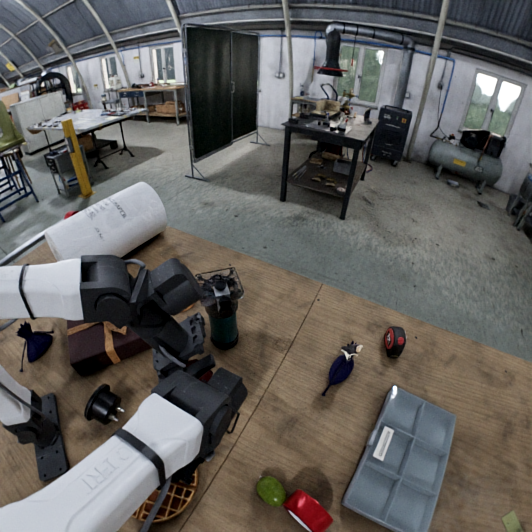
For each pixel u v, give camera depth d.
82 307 0.287
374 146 4.081
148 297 0.337
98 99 7.469
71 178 3.327
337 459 0.470
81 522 0.117
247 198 3.058
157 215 0.908
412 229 2.707
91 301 0.289
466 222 2.917
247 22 4.058
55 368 0.586
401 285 2.065
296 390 0.590
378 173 3.865
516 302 1.904
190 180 3.425
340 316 0.754
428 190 3.546
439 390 0.569
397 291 2.015
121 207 0.818
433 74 3.505
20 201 3.146
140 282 0.339
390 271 2.190
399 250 2.416
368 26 3.036
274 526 0.377
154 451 0.186
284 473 0.452
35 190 3.396
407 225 2.763
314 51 4.177
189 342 0.417
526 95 2.859
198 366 0.406
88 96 7.355
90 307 0.293
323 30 3.882
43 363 0.591
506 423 0.478
